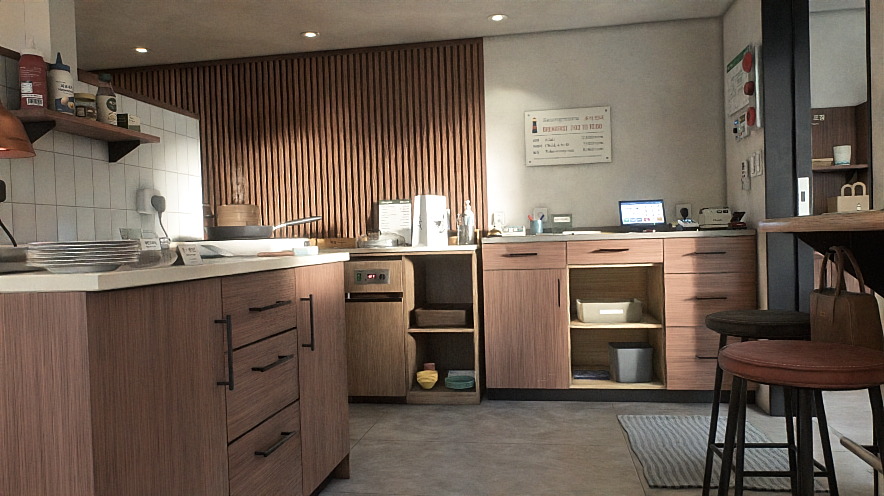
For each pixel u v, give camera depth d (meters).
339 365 2.366
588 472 2.445
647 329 3.866
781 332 1.732
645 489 2.266
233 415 1.577
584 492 2.257
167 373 1.311
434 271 4.067
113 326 1.154
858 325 1.455
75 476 1.101
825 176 4.360
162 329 1.299
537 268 3.439
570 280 3.937
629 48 3.855
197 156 2.519
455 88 4.044
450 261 4.047
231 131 4.313
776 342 1.424
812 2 4.164
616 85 3.873
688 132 3.809
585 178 3.919
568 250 3.408
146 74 4.416
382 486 2.370
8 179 1.634
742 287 3.262
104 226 1.982
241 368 1.624
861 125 4.244
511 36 3.974
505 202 4.008
